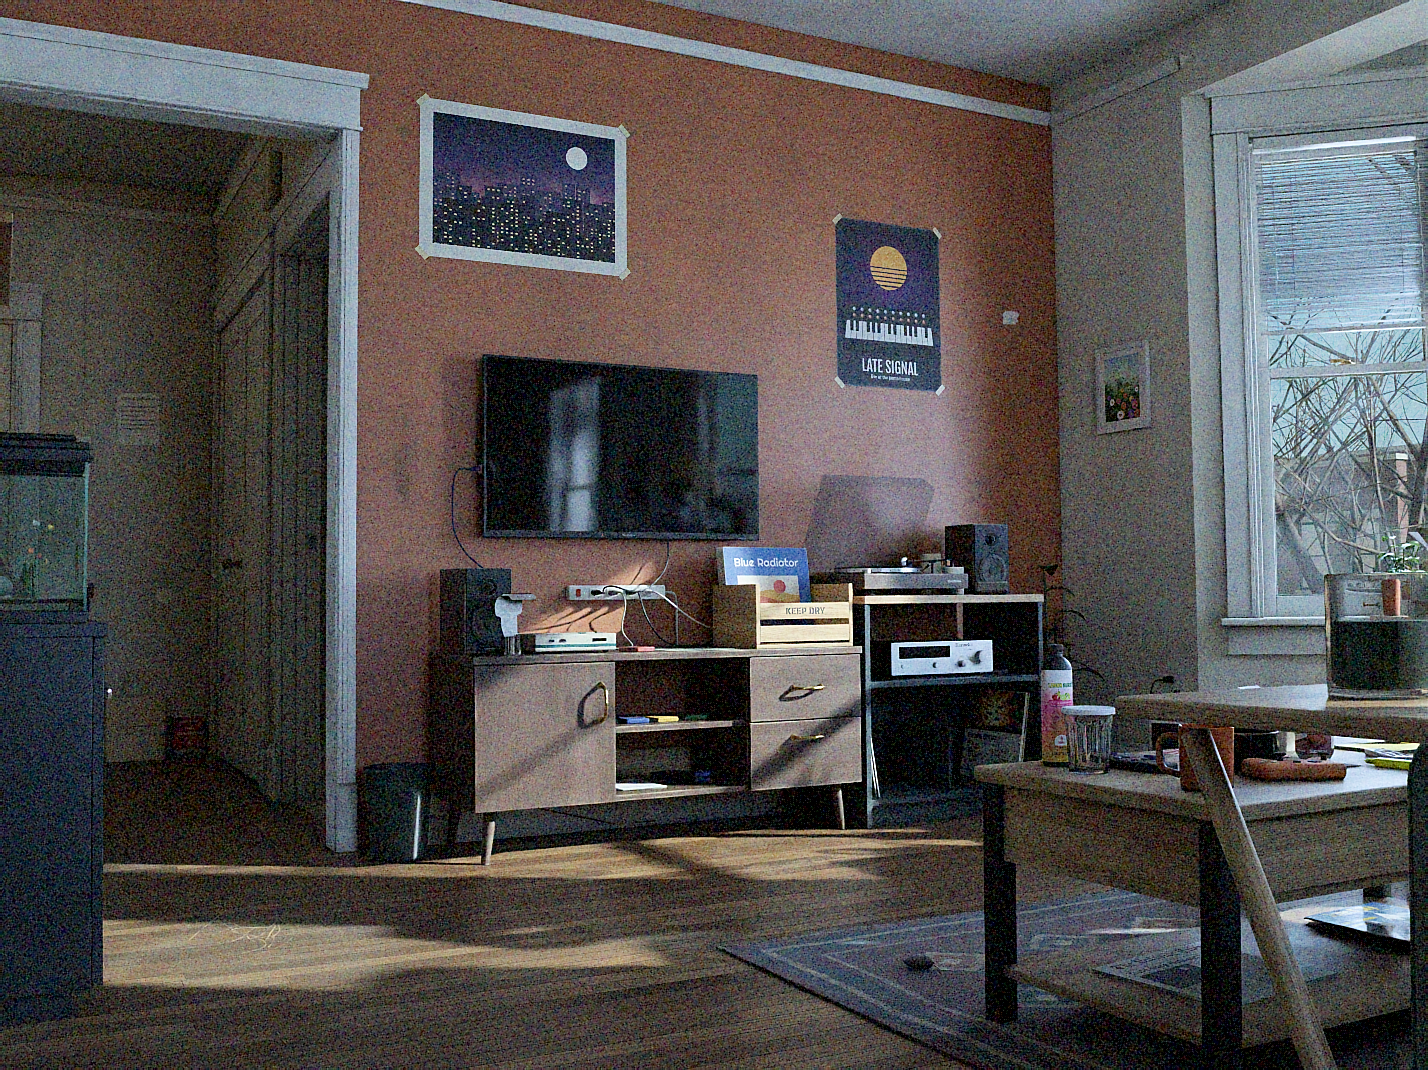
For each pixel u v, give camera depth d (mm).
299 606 5103
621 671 4500
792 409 4850
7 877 2370
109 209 6571
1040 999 2482
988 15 4798
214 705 6520
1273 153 4898
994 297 5297
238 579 6015
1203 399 4803
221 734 6410
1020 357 5342
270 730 5275
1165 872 2036
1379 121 4669
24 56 3736
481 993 2576
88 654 2449
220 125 4072
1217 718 965
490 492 4247
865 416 4992
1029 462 5337
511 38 4427
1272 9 4514
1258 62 4565
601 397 4435
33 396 6383
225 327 6495
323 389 5234
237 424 6156
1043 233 5428
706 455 4601
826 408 4916
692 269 4693
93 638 2462
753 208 4816
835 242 4967
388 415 4184
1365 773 2233
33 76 3744
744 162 4808
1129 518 5072
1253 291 4769
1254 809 1942
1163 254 4939
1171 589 4884
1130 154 5089
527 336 4405
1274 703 957
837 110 5001
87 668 2447
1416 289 4639
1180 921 3060
